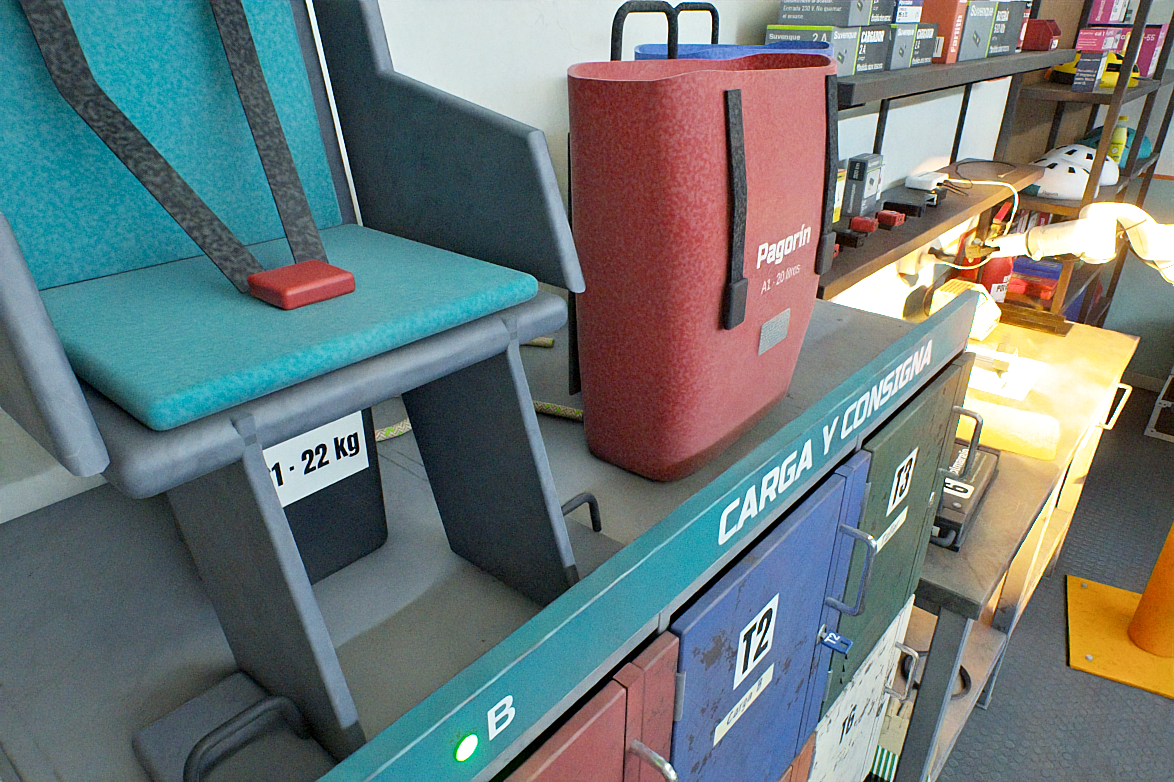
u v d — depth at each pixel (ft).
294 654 1.423
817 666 3.033
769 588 2.319
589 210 2.085
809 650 2.869
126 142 1.547
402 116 1.960
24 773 1.502
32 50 1.555
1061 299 8.978
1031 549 6.457
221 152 1.849
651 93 1.834
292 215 1.687
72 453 1.076
